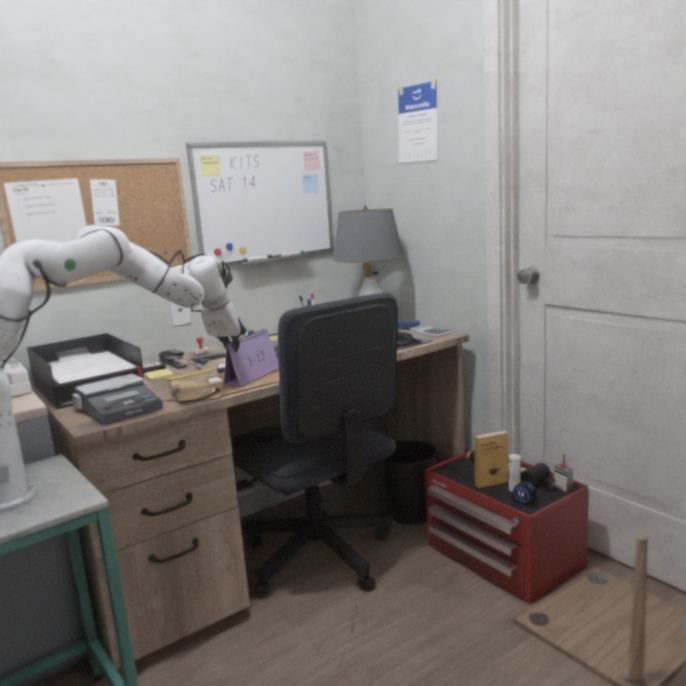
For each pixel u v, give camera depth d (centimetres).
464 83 219.5
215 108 229.6
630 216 187.0
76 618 174.4
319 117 255.8
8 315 131.1
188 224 230.1
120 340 202.8
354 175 270.2
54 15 195.0
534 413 230.0
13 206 195.0
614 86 183.5
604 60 184.5
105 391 172.3
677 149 172.7
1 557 160.5
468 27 213.6
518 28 204.9
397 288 269.5
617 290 194.5
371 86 258.7
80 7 198.9
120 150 212.4
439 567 217.8
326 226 264.2
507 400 231.9
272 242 250.3
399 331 228.2
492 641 181.0
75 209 205.6
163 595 177.9
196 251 233.5
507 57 205.4
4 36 188.1
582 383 211.4
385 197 264.7
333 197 265.5
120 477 165.5
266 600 206.3
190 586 182.6
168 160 220.6
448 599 200.6
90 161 205.7
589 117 191.6
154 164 218.5
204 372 205.2
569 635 178.7
